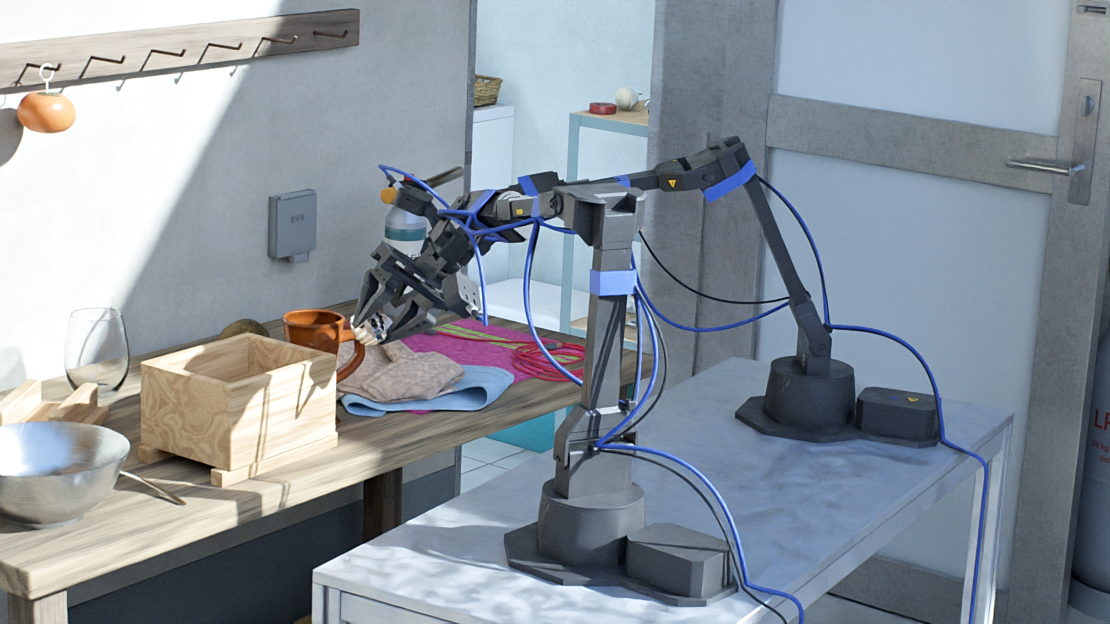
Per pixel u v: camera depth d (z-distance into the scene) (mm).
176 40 3080
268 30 3231
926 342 4192
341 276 3513
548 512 2475
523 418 3010
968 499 4197
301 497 2649
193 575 3352
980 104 4027
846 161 4229
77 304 3051
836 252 4281
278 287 3393
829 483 2815
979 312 4108
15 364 2977
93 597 3188
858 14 4153
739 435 2999
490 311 5257
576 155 4747
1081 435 4014
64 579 2345
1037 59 3940
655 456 2892
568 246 4808
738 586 2427
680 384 3233
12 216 2922
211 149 3212
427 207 2981
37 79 2884
